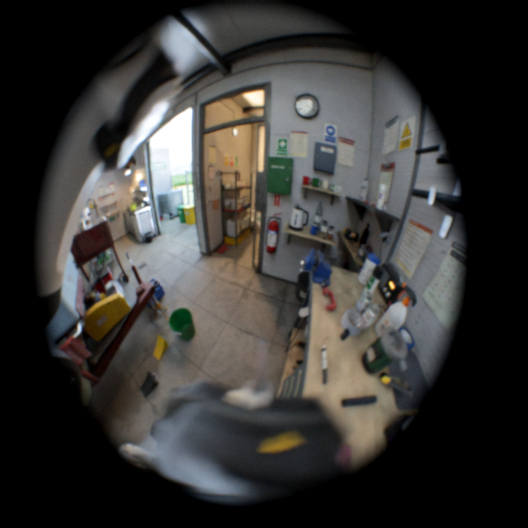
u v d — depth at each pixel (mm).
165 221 4608
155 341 1012
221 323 1375
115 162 64
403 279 397
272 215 1668
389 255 569
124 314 664
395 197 503
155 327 1154
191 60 684
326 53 429
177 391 53
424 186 231
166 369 809
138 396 497
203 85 1091
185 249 2744
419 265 285
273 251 1709
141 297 948
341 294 584
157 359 859
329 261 1560
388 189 577
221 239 2947
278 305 1625
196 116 1391
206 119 1503
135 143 79
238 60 784
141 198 2825
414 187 308
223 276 2076
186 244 2946
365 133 719
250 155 3371
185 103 1316
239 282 1979
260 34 434
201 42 405
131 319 756
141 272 1933
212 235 2579
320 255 682
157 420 313
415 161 259
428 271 221
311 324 464
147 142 2085
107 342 447
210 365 954
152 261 2267
